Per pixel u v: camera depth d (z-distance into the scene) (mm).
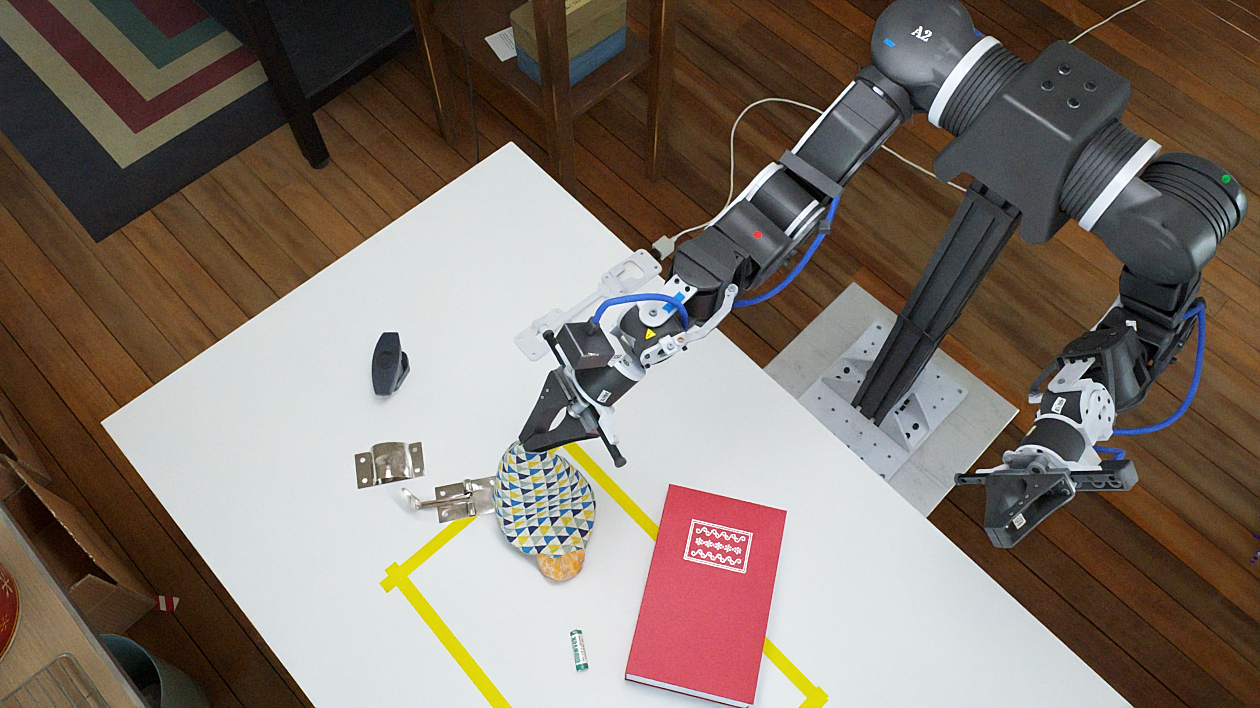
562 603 1184
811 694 1143
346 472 1252
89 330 2154
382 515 1227
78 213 2288
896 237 2331
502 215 1442
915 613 1191
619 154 2422
